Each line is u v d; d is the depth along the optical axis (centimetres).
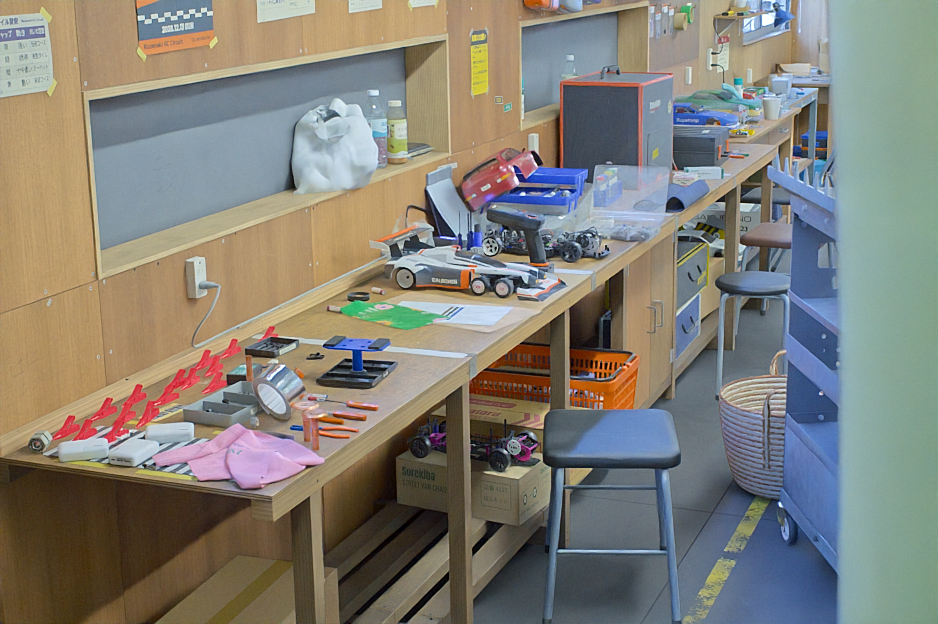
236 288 358.1
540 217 417.0
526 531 408.8
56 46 288.1
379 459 442.7
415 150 462.1
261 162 392.5
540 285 408.1
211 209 371.3
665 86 575.0
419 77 471.1
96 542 312.7
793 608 379.8
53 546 299.1
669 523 364.2
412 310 381.3
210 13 337.5
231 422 291.3
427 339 354.7
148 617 333.3
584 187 558.7
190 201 362.1
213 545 357.2
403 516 422.6
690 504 450.8
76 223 298.1
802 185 365.3
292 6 372.6
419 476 422.5
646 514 443.6
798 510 402.0
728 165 616.6
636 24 682.5
